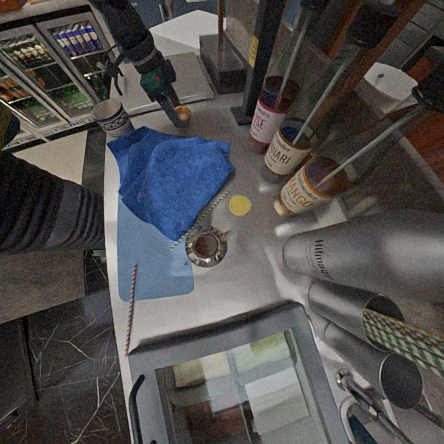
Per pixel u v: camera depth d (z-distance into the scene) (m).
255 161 0.373
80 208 0.489
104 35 0.942
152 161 0.294
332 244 0.162
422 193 0.144
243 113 0.407
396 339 0.128
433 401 0.158
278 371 0.278
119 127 0.307
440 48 0.682
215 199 0.340
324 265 0.176
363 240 0.122
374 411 0.168
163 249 0.303
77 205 0.478
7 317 0.583
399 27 0.109
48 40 0.865
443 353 0.094
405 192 0.160
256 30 0.230
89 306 1.021
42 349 0.913
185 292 0.278
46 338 0.937
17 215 0.338
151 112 0.432
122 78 0.460
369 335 0.157
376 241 0.110
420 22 1.374
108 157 0.378
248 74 0.309
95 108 0.289
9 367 0.778
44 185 0.409
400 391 0.154
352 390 0.200
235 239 0.313
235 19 0.406
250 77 0.305
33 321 0.969
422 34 1.393
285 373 0.299
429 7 1.281
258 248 0.307
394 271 0.097
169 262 0.295
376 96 0.192
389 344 0.135
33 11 0.711
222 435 0.275
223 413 0.284
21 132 1.342
